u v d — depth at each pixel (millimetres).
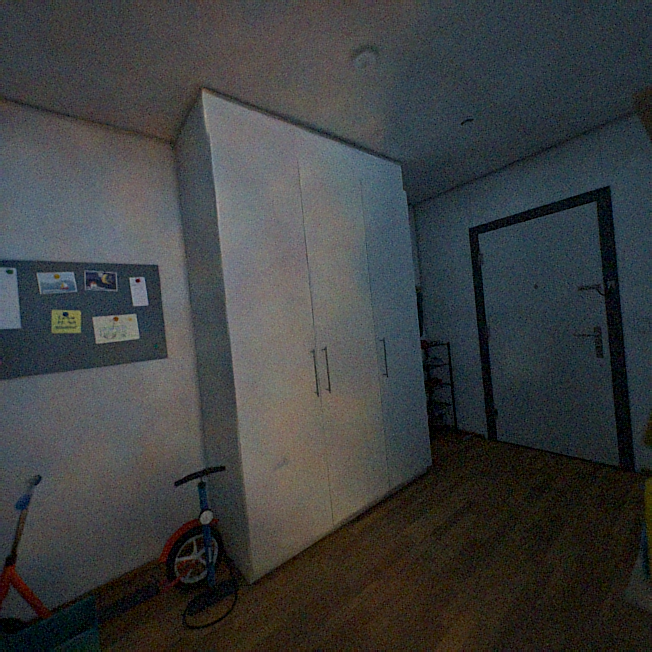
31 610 1538
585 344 2539
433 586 1545
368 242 2282
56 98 1603
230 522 1826
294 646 1321
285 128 1922
